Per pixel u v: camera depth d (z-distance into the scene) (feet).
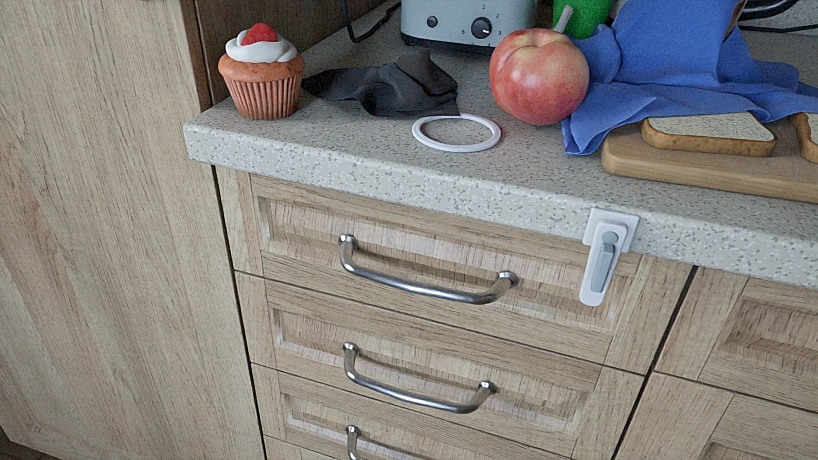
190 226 1.996
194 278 2.150
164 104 1.730
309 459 2.611
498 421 2.041
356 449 2.440
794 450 1.683
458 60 2.189
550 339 1.751
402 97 1.692
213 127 1.593
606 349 1.702
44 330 2.741
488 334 1.839
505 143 1.582
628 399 1.782
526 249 1.597
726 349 1.582
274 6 1.964
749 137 1.446
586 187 1.390
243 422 2.617
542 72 1.510
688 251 1.319
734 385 1.625
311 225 1.821
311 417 2.422
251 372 2.403
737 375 1.603
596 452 1.963
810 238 1.239
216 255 2.037
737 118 1.550
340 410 2.364
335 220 1.795
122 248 2.196
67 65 1.774
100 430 3.158
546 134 1.644
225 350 2.346
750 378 1.594
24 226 2.321
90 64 1.742
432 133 1.619
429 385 2.081
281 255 1.930
